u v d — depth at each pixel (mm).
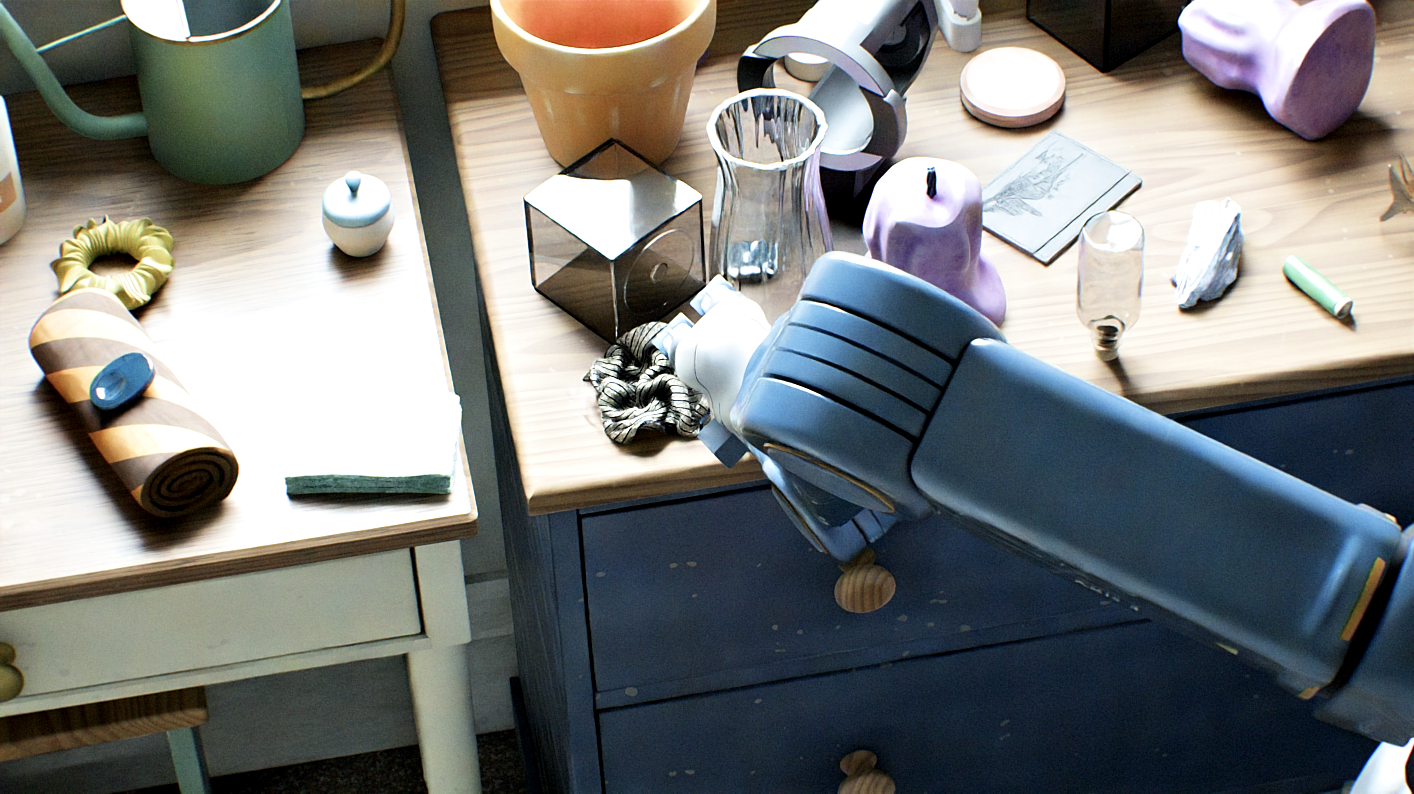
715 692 2429
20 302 2390
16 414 2321
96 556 2237
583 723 2424
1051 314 2335
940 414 1637
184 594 2278
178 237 2426
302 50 2550
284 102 2441
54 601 2235
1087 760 2548
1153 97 2471
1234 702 2533
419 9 2583
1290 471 2377
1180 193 2406
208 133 2425
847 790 2474
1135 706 2516
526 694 2965
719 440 2094
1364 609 1595
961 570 2385
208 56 2379
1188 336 2317
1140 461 1623
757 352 1772
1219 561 1611
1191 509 1617
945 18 2505
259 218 2436
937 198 2256
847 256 1657
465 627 2344
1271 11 2418
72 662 2302
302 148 2481
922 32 2391
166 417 2244
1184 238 2377
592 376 2288
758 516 2315
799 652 2413
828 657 2423
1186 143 2439
